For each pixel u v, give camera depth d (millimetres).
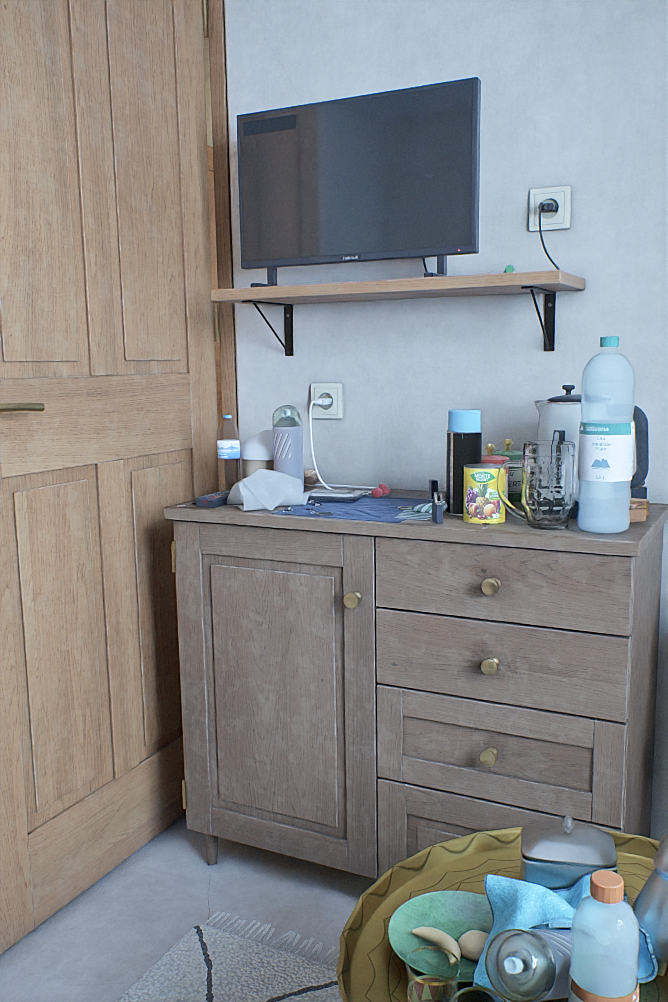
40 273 1700
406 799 1715
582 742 1542
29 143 1658
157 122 1980
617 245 1776
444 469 2010
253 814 1895
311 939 1751
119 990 1620
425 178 1798
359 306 2042
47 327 1723
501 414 1932
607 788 1534
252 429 2220
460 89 1741
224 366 2229
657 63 1697
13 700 1699
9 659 1684
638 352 1789
